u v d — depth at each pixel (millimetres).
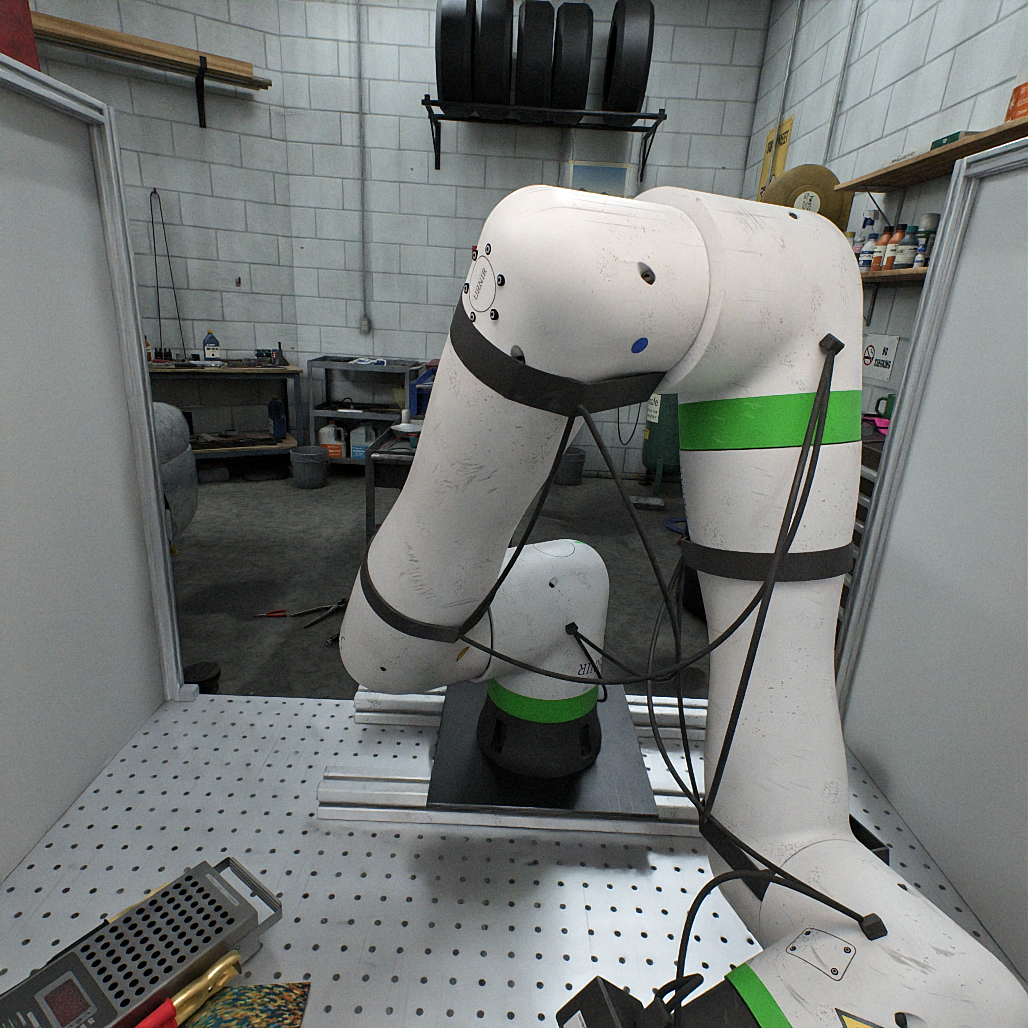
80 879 650
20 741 652
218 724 879
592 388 373
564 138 4601
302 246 4829
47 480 666
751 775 476
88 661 748
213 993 538
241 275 4730
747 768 478
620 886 671
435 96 4531
